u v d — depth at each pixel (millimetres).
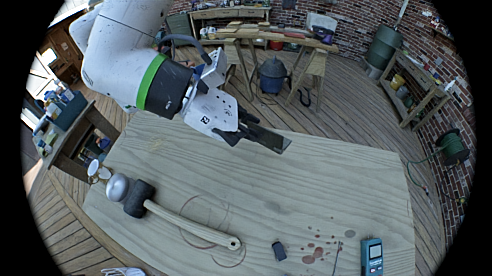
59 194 927
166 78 176
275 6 2255
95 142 998
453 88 699
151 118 519
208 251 275
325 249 266
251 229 306
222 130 251
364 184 352
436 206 797
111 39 111
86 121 565
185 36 150
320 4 1972
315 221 309
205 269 249
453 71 647
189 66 1633
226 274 245
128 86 153
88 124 582
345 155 411
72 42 2397
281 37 1068
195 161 410
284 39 1075
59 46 1943
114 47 120
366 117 1597
